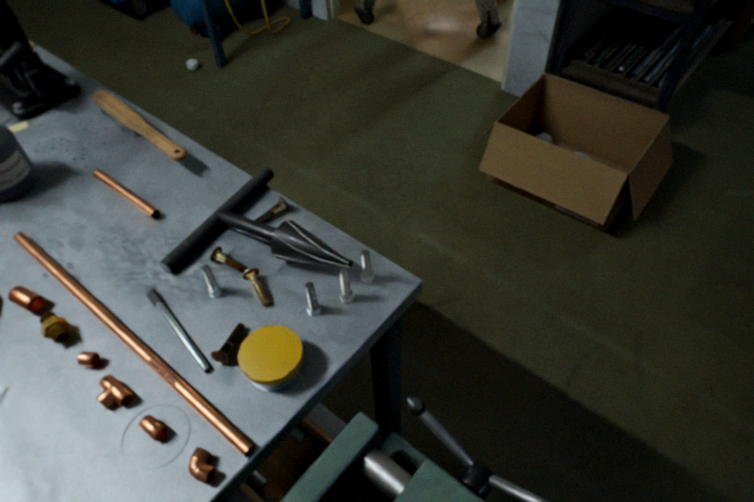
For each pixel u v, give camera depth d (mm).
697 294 1729
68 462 593
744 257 1817
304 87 2534
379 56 2683
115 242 797
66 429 617
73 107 1017
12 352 684
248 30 2888
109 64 2718
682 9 1845
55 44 2861
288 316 704
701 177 2066
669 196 2008
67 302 730
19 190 857
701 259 1818
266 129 2342
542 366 1587
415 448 725
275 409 624
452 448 553
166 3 3115
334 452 580
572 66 2267
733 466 1391
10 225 826
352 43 2769
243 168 2186
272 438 605
